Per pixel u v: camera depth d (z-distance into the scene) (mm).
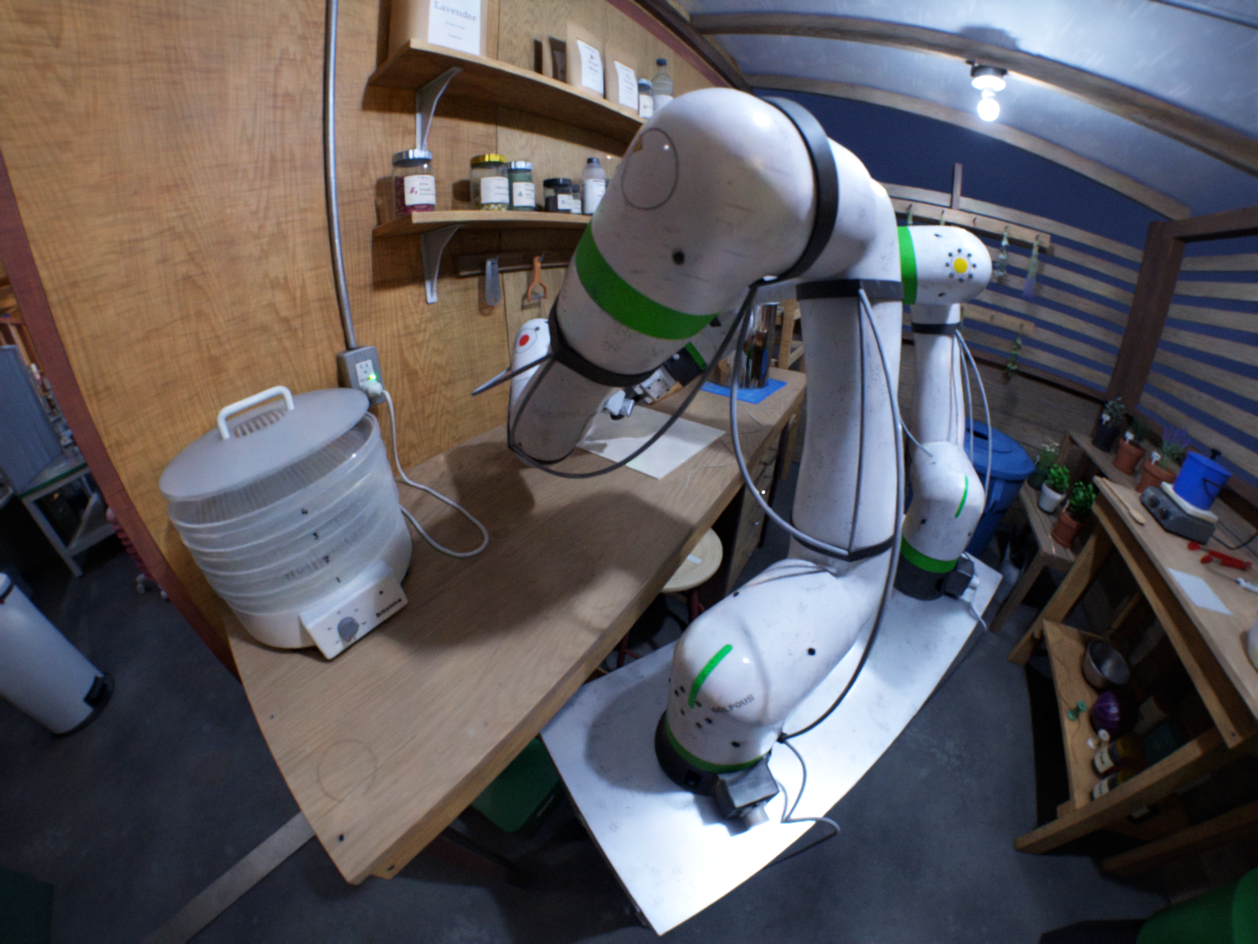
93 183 175
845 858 705
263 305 473
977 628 1344
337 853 206
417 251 694
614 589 545
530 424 484
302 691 351
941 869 592
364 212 567
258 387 508
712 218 189
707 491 763
